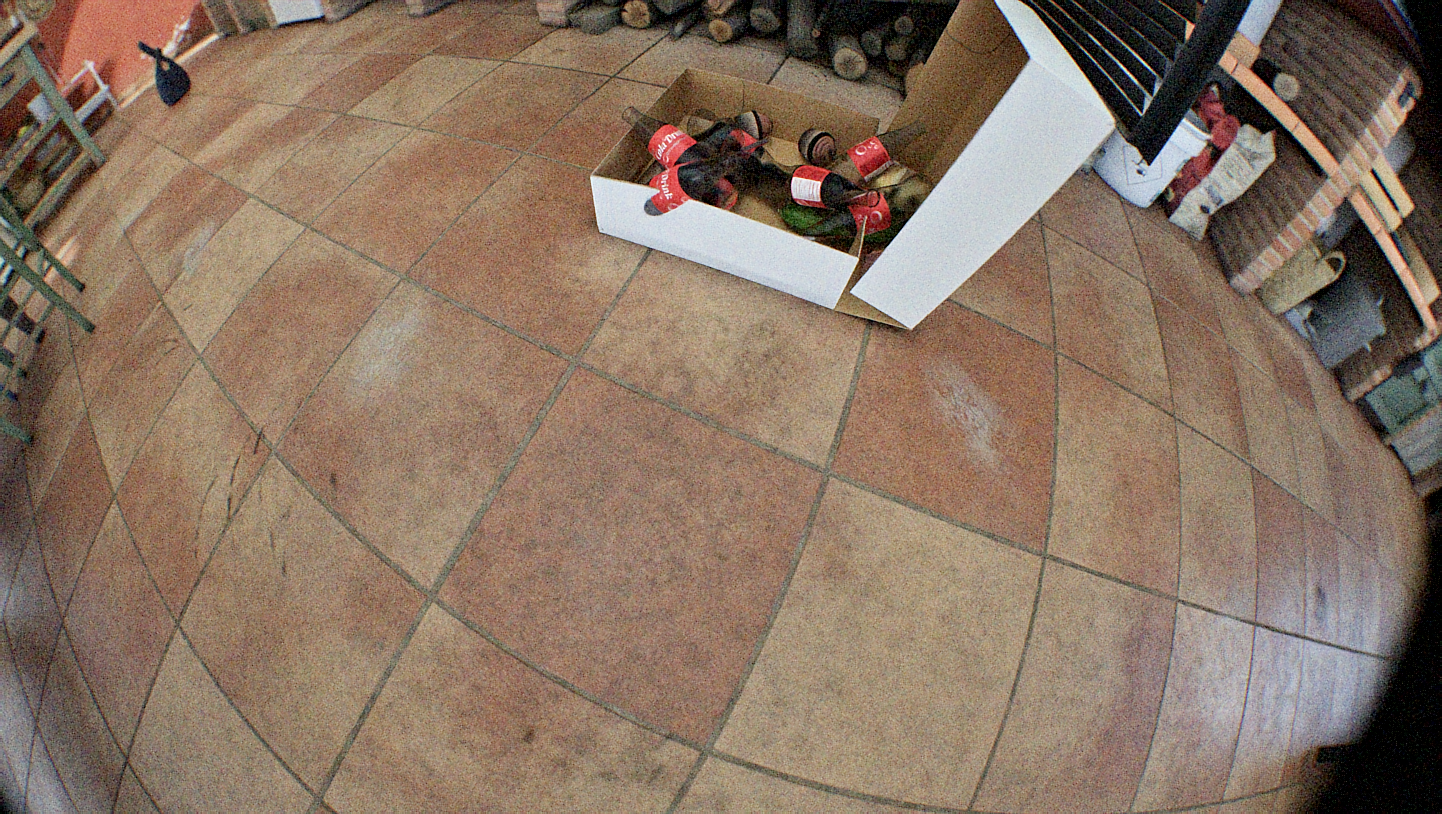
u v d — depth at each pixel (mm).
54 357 553
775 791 301
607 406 528
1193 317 594
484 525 452
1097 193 788
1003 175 337
